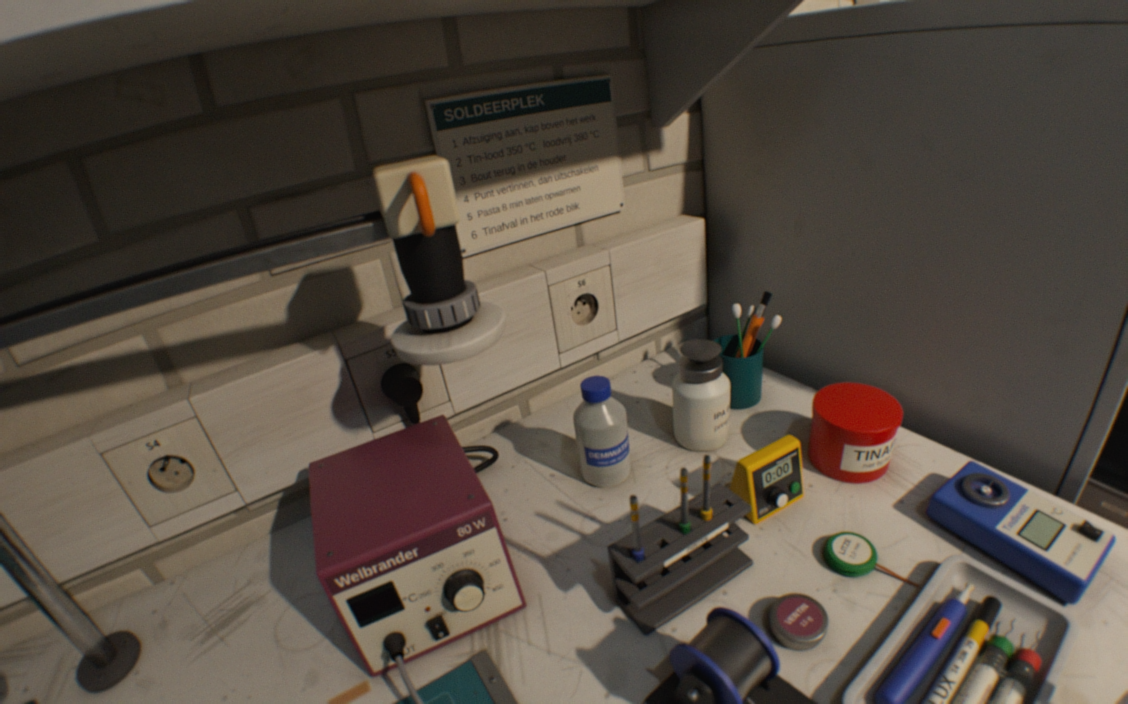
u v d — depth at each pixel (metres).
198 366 0.422
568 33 0.511
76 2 0.142
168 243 0.380
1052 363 0.384
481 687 0.330
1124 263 0.314
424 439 0.440
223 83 0.365
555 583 0.408
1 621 0.371
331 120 0.421
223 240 0.403
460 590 0.342
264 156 0.401
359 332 0.459
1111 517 0.932
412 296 0.341
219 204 0.395
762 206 0.608
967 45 0.358
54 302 0.260
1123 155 0.293
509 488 0.521
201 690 0.340
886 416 0.433
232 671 0.355
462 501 0.363
